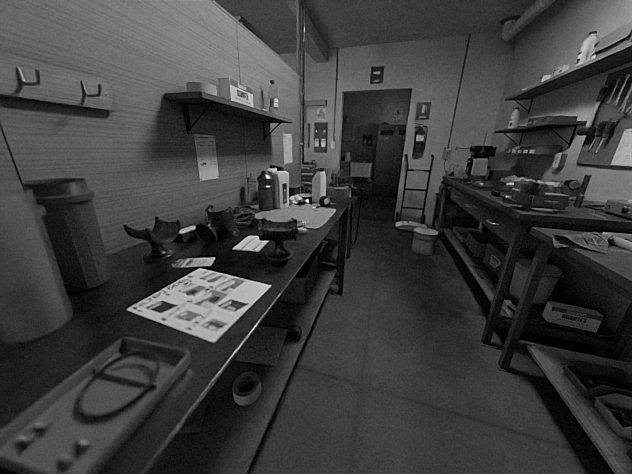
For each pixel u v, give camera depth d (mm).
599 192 1616
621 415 919
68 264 561
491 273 2019
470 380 1306
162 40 902
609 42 1422
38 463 274
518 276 1655
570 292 1757
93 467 260
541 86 2075
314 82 3926
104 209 777
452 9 2627
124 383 366
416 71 3474
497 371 1364
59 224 532
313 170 3906
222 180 1315
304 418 1105
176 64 969
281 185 1377
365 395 1214
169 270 703
